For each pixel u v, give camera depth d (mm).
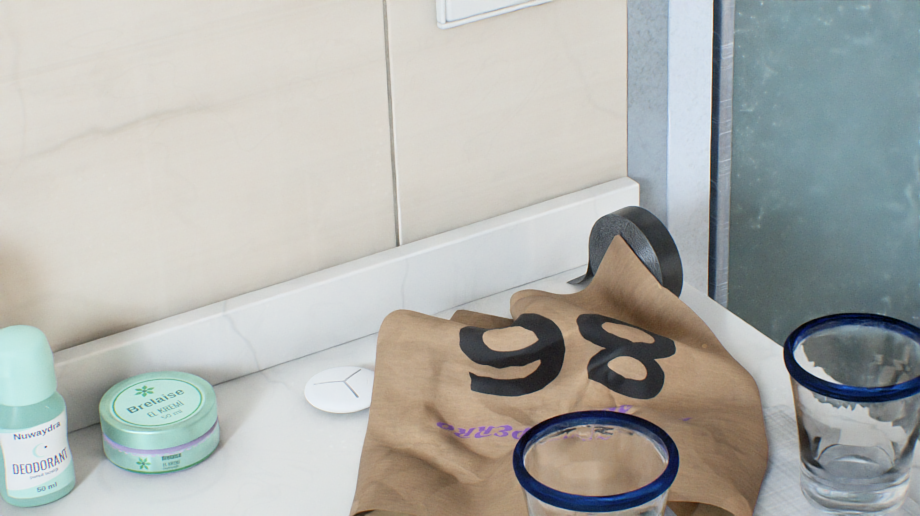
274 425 1395
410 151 1465
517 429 1367
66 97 1322
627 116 1564
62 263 1365
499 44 1468
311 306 1452
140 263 1394
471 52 1459
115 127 1347
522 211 1524
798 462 1332
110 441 1355
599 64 1517
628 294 1471
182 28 1343
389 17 1416
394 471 1317
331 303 1459
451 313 1508
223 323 1421
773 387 1412
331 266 1470
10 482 1318
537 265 1536
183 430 1340
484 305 1516
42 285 1364
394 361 1401
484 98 1479
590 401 1357
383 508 1282
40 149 1327
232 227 1418
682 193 1600
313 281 1450
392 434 1376
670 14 1529
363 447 1364
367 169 1454
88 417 1398
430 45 1440
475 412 1383
